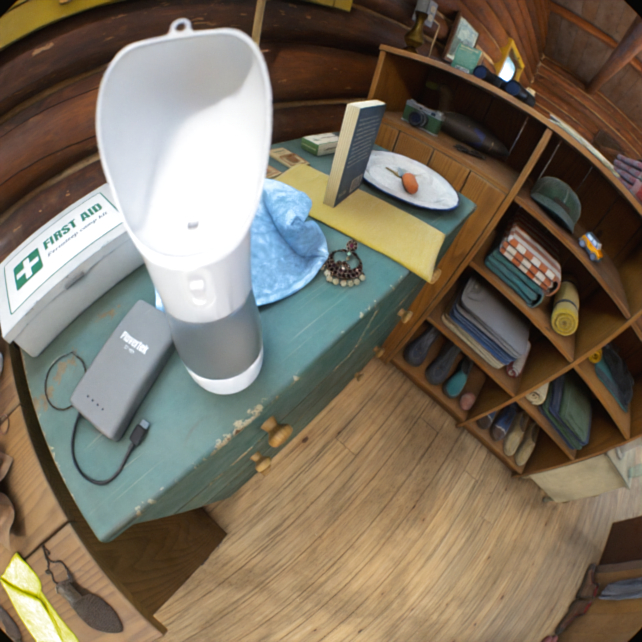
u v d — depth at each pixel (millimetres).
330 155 561
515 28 770
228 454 297
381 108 336
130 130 89
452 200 513
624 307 427
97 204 273
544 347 899
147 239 118
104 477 177
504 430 1126
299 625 644
